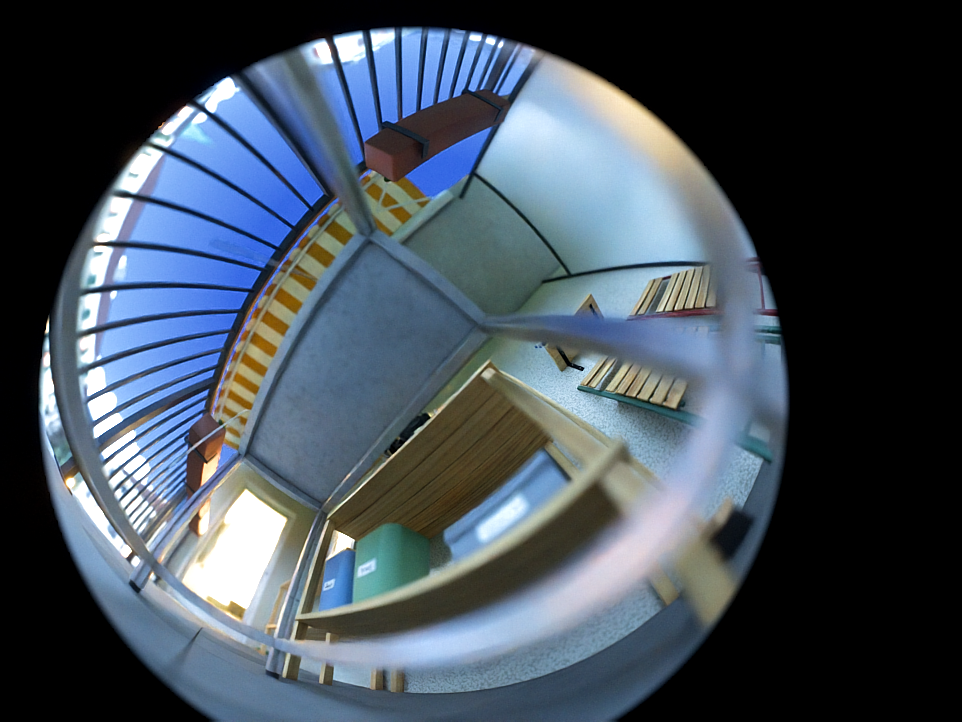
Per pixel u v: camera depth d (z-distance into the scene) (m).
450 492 0.871
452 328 0.611
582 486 0.205
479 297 2.093
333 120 0.089
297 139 0.230
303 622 0.434
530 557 0.253
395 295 0.573
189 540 1.222
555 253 1.435
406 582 0.423
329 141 0.122
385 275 0.550
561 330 0.233
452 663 0.080
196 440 0.764
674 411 0.298
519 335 0.381
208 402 0.889
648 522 0.059
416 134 0.361
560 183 0.723
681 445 0.307
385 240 0.481
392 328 0.607
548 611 0.073
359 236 0.472
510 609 0.092
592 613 0.051
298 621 0.427
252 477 2.624
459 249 1.901
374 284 0.559
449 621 0.375
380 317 0.594
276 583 1.709
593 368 0.797
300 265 1.707
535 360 1.315
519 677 0.220
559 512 0.215
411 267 0.514
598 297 1.045
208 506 1.142
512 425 0.766
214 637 0.281
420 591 0.276
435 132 0.362
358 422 0.709
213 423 0.873
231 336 0.779
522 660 0.269
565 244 1.240
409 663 0.097
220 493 2.006
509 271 1.981
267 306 1.789
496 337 2.153
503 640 0.076
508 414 0.749
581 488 0.204
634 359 0.136
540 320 0.302
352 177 0.224
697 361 0.058
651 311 0.595
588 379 0.786
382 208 1.589
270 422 0.701
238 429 2.413
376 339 0.617
